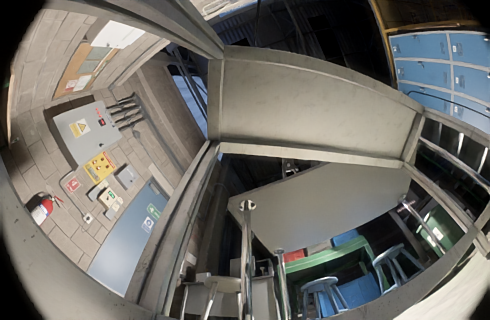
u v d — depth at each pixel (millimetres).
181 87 4263
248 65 378
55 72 486
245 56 335
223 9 1467
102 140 1292
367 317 85
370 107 435
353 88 406
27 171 390
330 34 5334
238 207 796
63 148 816
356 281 1041
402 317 263
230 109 438
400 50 1044
